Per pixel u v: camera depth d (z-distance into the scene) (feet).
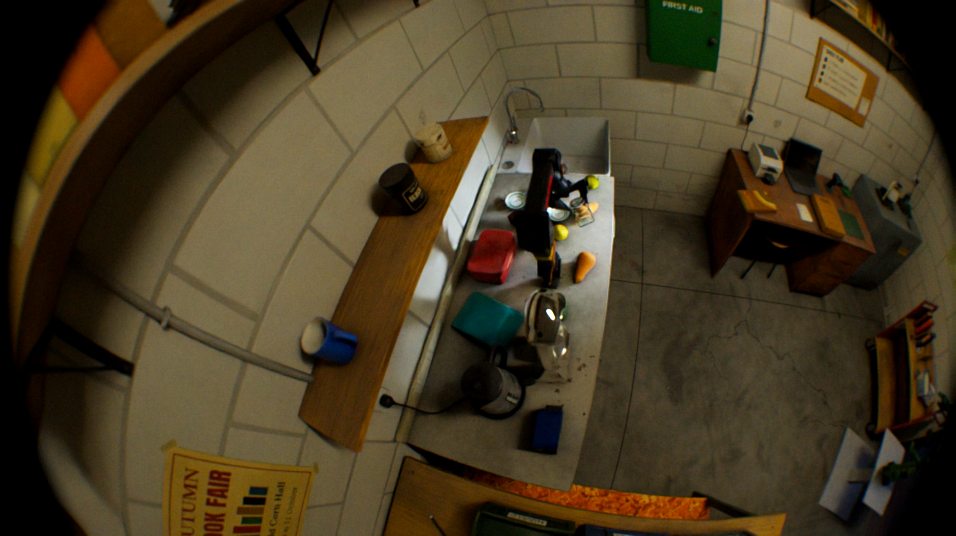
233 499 1.158
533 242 2.428
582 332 3.188
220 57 0.818
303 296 1.865
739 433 4.068
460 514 2.707
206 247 1.131
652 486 4.262
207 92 0.853
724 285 5.506
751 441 3.875
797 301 4.602
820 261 3.507
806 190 3.281
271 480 1.511
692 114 4.157
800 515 2.396
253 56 1.019
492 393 2.448
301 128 1.572
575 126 5.362
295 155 1.592
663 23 2.586
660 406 4.935
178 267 0.976
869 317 3.248
